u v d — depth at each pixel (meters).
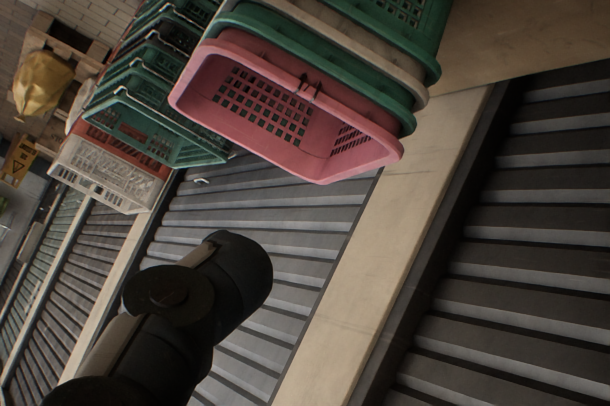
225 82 0.962
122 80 2.329
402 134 0.787
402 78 0.735
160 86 2.249
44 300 5.741
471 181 1.518
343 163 0.914
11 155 8.709
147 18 2.513
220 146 2.381
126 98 2.213
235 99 0.970
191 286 0.134
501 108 1.523
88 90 4.253
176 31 2.258
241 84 0.971
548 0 0.753
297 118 1.000
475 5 0.831
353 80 0.721
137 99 2.210
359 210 1.842
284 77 0.702
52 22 4.016
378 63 0.727
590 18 0.747
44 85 4.161
